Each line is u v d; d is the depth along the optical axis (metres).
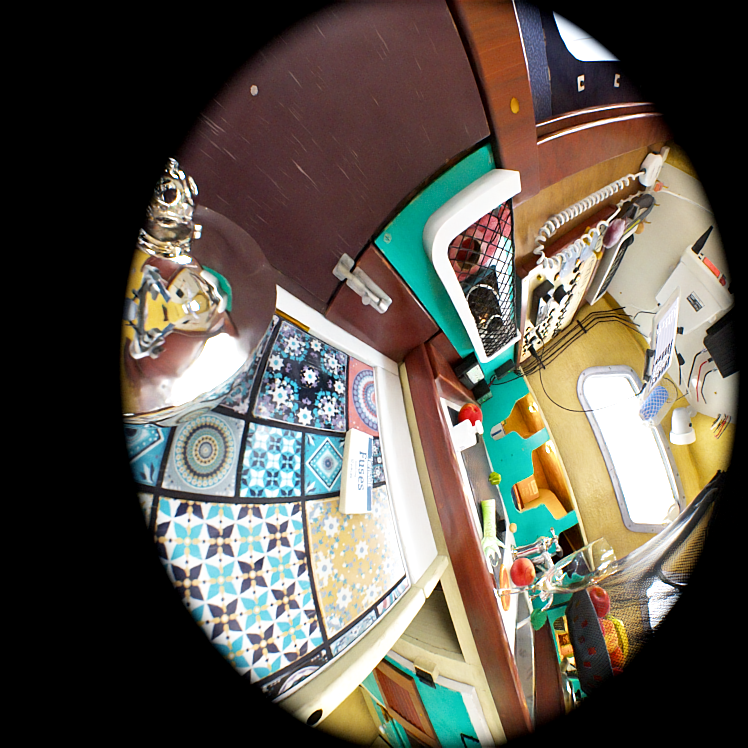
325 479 0.095
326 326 0.165
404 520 0.141
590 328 0.389
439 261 0.132
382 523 0.117
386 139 0.062
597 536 0.208
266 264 0.054
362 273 0.144
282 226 0.073
